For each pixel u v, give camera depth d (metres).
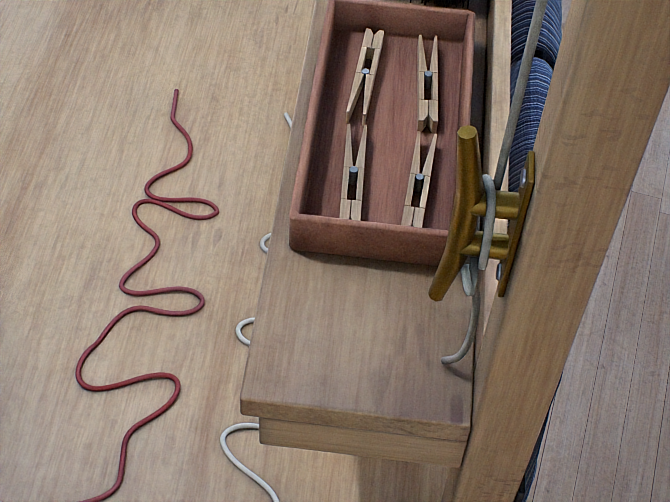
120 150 0.929
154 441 0.762
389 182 0.687
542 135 0.447
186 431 0.768
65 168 0.913
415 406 0.594
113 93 0.970
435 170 0.695
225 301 0.838
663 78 0.391
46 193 0.896
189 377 0.795
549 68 1.147
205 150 0.933
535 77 1.122
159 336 0.815
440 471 0.758
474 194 0.468
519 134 1.082
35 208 0.886
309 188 0.681
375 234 0.636
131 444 0.760
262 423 0.610
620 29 0.377
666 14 0.370
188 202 0.897
